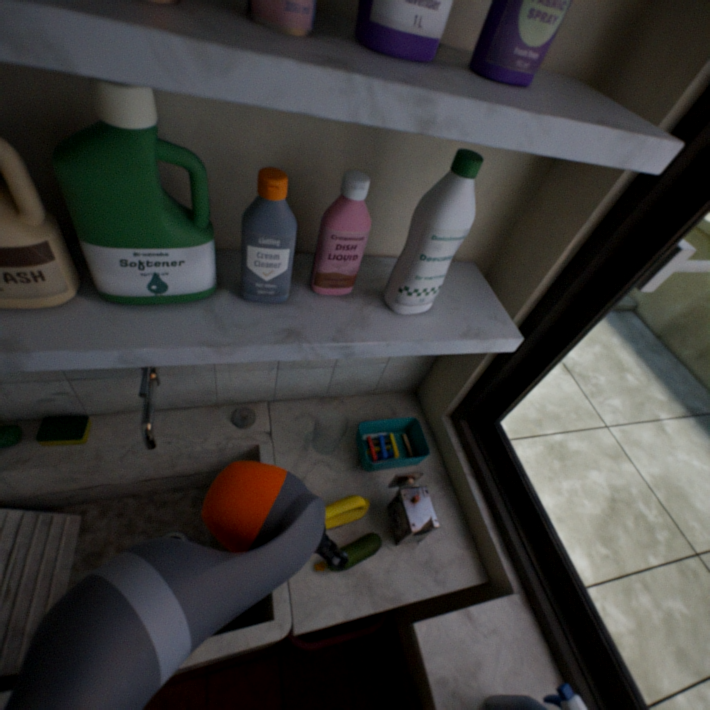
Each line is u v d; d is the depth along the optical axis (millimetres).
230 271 674
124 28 281
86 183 432
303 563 522
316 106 349
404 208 744
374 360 1106
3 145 411
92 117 519
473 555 997
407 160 670
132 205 462
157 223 488
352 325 659
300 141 604
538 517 923
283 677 1430
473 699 746
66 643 335
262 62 315
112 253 502
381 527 988
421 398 1282
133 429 1000
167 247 518
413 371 1201
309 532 519
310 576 880
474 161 518
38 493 977
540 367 899
